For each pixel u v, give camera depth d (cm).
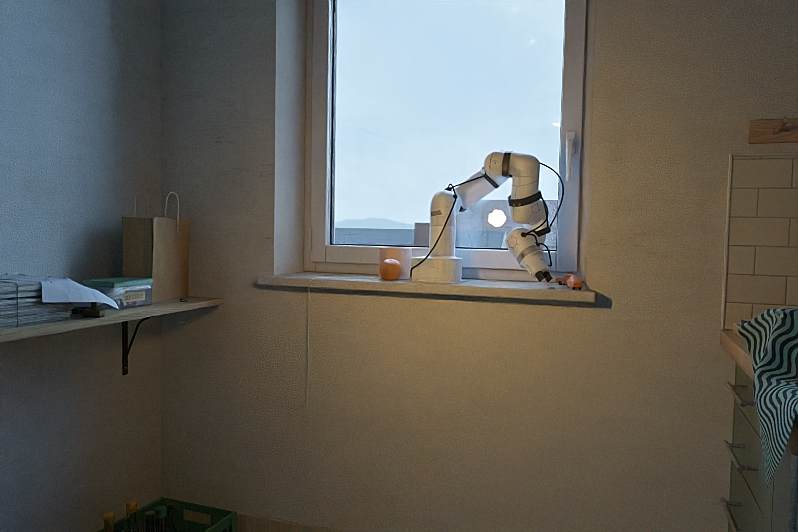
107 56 201.5
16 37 171.5
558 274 205.3
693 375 175.3
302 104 229.1
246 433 220.7
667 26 173.2
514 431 191.5
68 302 158.7
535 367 188.6
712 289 172.8
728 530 173.1
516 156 187.6
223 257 220.3
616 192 179.3
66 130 187.7
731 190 169.4
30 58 175.7
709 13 169.9
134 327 217.1
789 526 99.1
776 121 164.8
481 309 192.9
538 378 188.5
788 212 165.6
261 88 212.7
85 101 193.9
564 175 201.2
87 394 198.9
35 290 150.3
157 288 200.2
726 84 169.5
